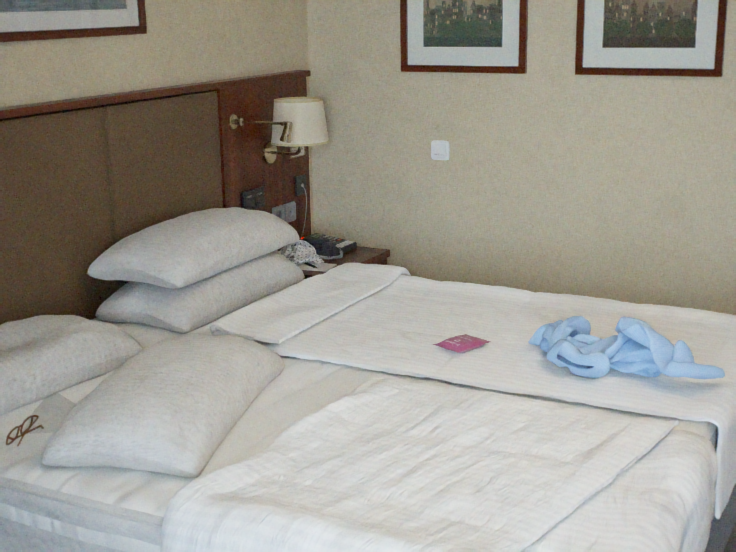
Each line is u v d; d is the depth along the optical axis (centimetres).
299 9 459.5
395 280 375.3
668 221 412.9
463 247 455.8
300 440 237.7
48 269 335.9
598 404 267.5
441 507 206.3
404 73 450.3
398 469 221.9
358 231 478.1
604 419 246.8
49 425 264.2
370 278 373.1
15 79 324.5
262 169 436.2
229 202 418.2
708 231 406.7
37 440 255.6
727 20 386.8
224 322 321.3
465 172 447.6
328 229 485.2
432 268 465.0
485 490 212.3
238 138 419.2
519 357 297.9
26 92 328.8
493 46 428.4
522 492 210.8
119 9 359.5
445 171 451.7
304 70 457.9
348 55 460.6
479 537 194.1
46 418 268.5
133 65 370.3
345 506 206.7
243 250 357.1
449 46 437.1
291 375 296.1
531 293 357.9
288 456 229.4
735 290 407.1
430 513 204.9
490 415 249.4
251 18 429.1
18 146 320.0
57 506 228.1
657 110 405.4
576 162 424.5
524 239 442.1
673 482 221.0
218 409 247.3
